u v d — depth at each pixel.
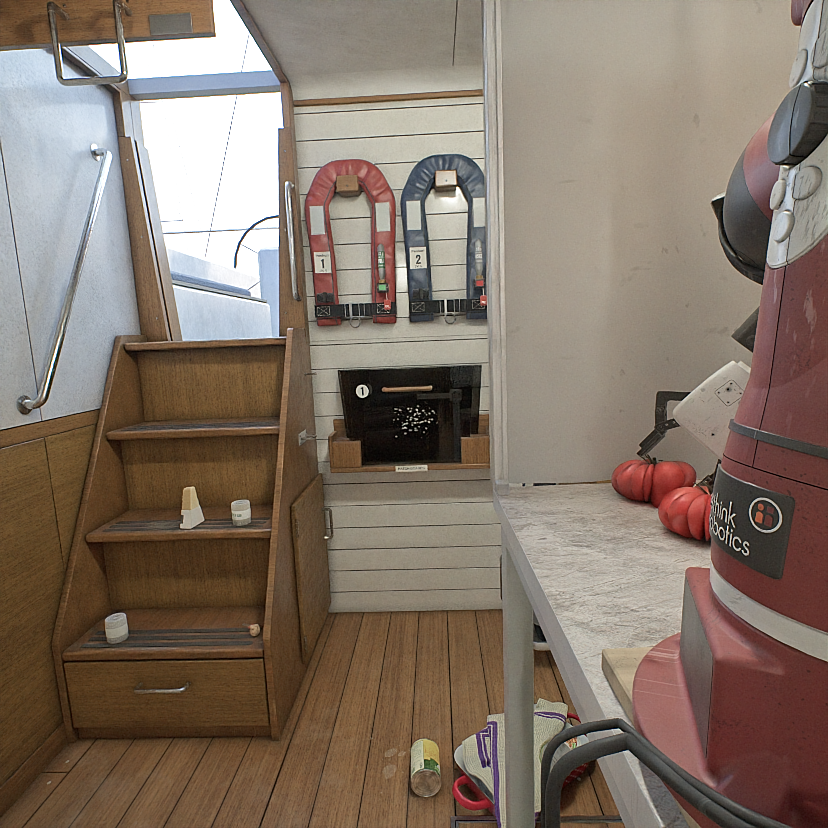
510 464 0.807
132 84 1.896
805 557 0.211
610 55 0.719
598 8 0.709
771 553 0.223
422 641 1.953
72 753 1.478
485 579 2.137
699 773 0.241
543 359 0.778
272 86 1.888
